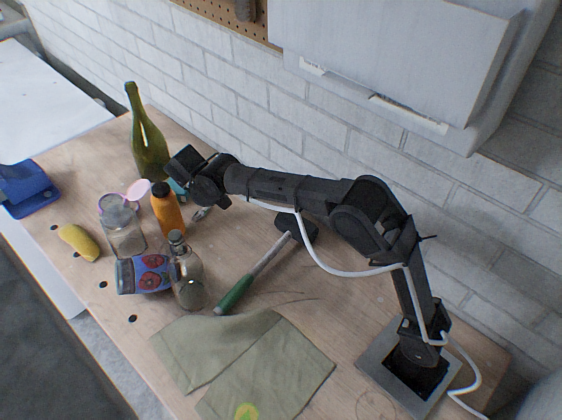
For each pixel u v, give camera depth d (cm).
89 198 109.3
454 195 69.9
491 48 39.8
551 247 62.3
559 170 55.1
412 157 71.8
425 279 61.4
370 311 87.0
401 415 73.2
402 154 73.0
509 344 80.3
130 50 127.8
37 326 18.9
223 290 90.4
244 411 73.4
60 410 16.5
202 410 73.5
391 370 77.3
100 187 112.1
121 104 159.8
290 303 88.3
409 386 75.3
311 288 90.8
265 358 79.8
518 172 59.4
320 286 91.1
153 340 82.4
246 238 100.2
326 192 57.8
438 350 66.0
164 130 129.1
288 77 83.1
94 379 17.4
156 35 111.4
